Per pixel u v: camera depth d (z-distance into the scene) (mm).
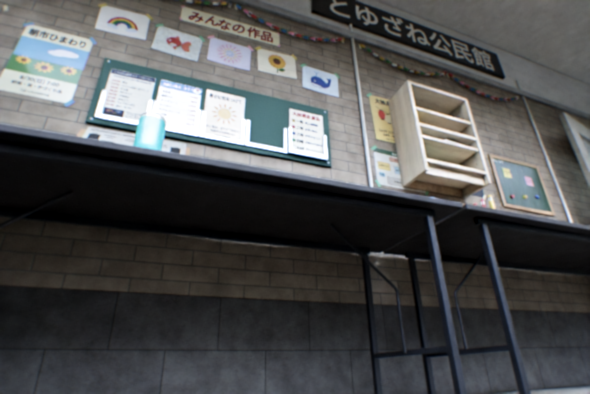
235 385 1395
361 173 2099
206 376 1371
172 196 1230
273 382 1450
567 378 2030
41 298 1277
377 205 1290
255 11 2356
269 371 1462
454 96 2404
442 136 2245
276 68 2202
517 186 2605
